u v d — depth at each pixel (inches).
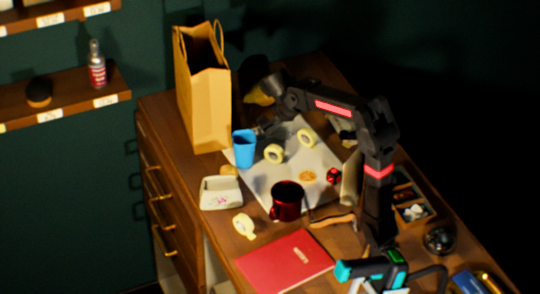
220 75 99.37
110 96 101.66
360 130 84.14
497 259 143.56
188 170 103.39
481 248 95.45
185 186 101.53
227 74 99.17
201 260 103.14
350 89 114.28
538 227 148.61
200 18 109.21
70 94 102.38
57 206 118.31
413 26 124.85
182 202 101.95
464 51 132.29
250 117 110.17
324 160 104.83
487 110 143.02
